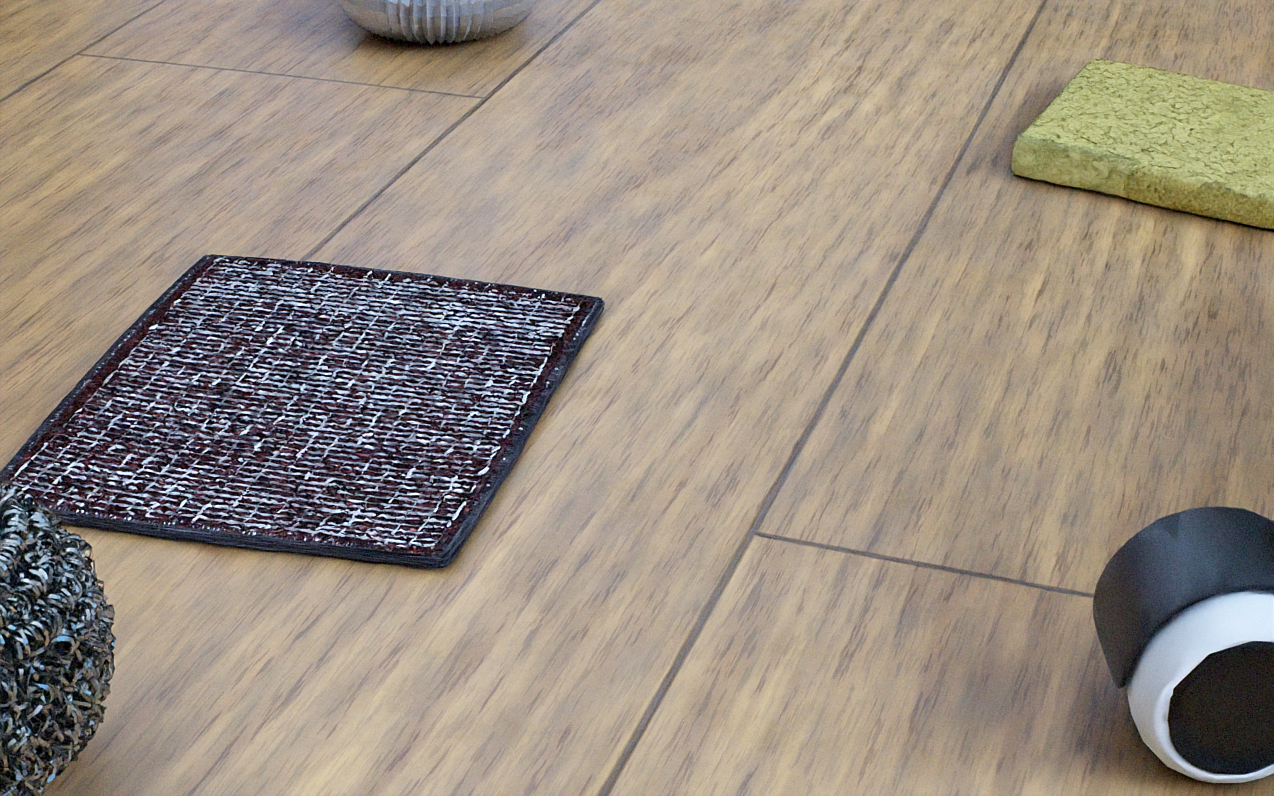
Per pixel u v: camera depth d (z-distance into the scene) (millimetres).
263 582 600
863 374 699
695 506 631
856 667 562
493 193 828
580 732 541
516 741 538
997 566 602
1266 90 885
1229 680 495
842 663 564
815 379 697
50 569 491
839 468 649
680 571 602
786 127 885
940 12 1015
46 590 493
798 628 578
